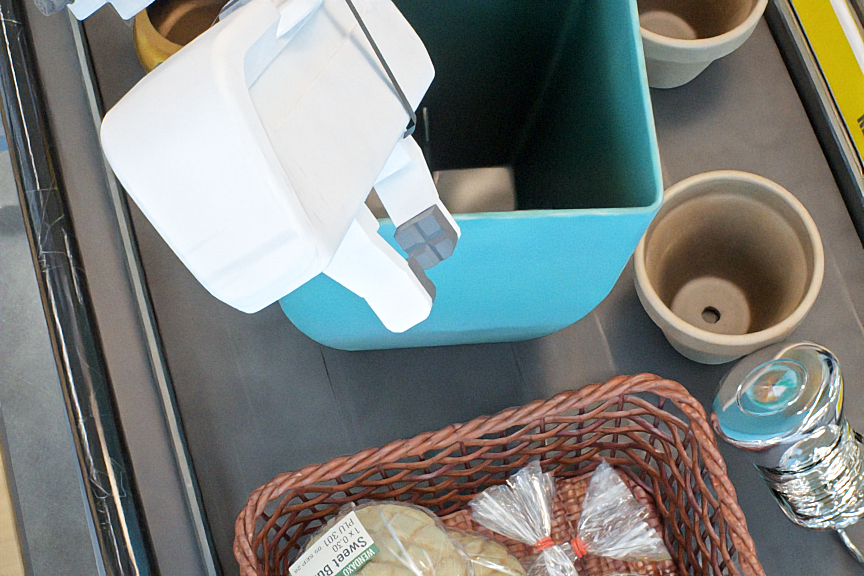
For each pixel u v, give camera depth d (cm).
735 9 108.1
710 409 95.0
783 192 99.0
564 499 101.6
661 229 100.8
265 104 51.2
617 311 106.8
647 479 102.7
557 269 85.9
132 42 113.6
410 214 61.4
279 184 48.1
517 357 105.6
